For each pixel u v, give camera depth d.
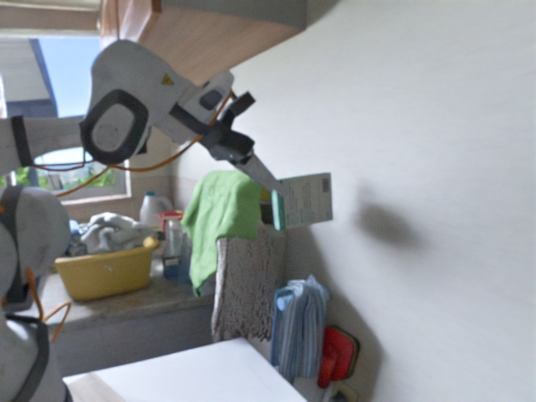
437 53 0.324
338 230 0.560
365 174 0.475
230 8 0.453
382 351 0.497
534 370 0.288
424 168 0.375
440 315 0.387
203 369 0.614
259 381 0.573
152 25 0.467
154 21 0.451
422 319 0.416
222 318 0.731
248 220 0.665
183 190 1.352
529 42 0.255
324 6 0.462
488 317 0.325
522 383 0.300
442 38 0.316
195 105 0.389
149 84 0.375
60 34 1.170
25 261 0.272
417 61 0.347
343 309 0.579
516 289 0.294
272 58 0.629
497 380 0.322
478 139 0.304
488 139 0.295
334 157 0.533
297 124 0.607
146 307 0.993
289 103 0.615
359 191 0.495
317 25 0.487
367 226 0.493
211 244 0.788
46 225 0.297
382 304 0.487
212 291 1.082
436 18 0.317
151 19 0.443
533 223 0.273
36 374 0.285
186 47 0.619
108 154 0.415
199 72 0.836
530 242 0.277
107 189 1.509
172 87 0.386
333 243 0.579
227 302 0.720
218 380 0.581
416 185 0.392
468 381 0.356
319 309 0.560
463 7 0.293
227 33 0.541
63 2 0.983
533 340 0.286
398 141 0.403
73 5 1.012
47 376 0.305
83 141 0.411
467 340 0.353
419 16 0.333
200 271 0.840
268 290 0.689
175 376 0.596
